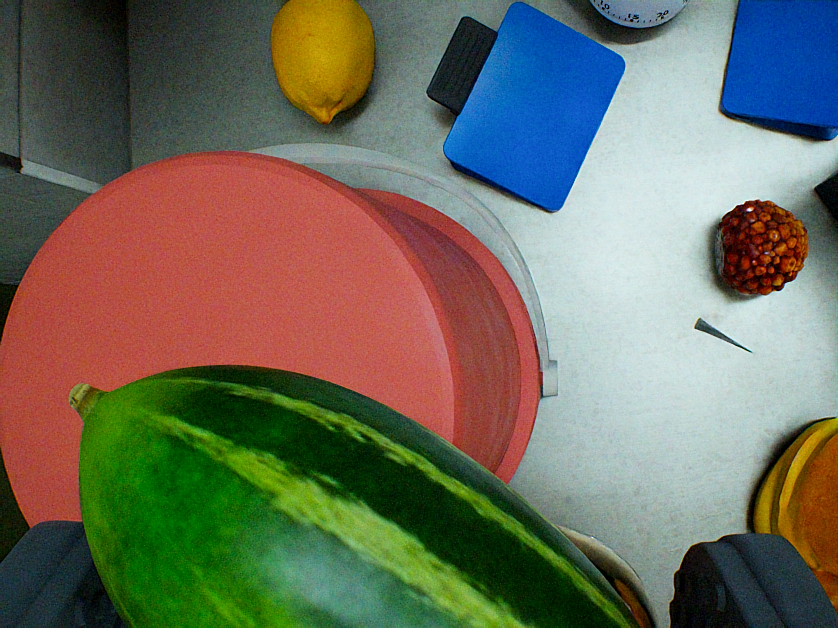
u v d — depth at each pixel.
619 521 0.408
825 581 0.349
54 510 0.244
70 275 0.247
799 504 0.356
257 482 0.071
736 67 0.401
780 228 0.361
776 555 0.084
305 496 0.071
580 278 0.418
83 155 0.472
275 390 0.080
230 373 0.082
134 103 0.466
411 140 0.436
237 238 0.238
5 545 1.279
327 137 0.444
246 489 0.071
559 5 0.427
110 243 0.245
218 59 0.458
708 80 0.412
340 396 0.083
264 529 0.069
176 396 0.078
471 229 0.429
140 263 0.243
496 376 0.298
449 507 0.076
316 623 0.067
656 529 0.404
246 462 0.072
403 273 0.229
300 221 0.235
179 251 0.241
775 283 0.368
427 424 0.226
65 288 0.247
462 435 0.228
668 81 0.415
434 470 0.078
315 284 0.233
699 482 0.402
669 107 0.414
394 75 0.440
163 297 0.241
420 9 0.439
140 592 0.071
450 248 0.333
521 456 0.380
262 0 0.455
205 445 0.073
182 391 0.079
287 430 0.075
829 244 0.397
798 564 0.083
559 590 0.077
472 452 0.251
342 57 0.397
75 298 0.246
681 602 0.095
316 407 0.079
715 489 0.401
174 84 0.462
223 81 0.457
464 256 0.358
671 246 0.411
